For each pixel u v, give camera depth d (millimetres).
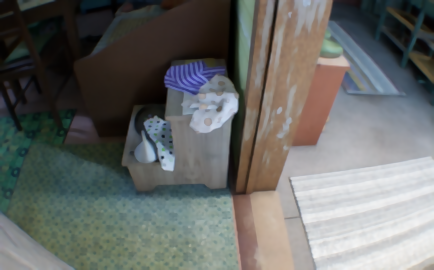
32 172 1141
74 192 1101
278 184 1205
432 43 1626
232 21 1100
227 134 912
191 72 883
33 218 968
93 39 2096
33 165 1172
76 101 1549
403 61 2075
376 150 1373
